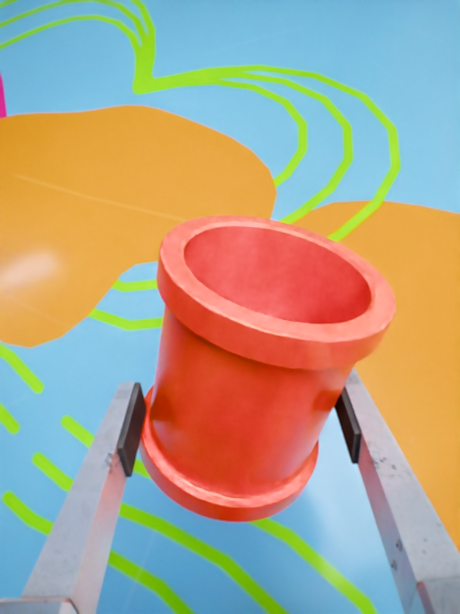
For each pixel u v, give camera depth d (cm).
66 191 36.8
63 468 28.2
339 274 15.2
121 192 36.4
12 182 37.6
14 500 27.6
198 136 38.2
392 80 39.3
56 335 31.8
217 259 15.9
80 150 38.4
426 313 30.6
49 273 33.8
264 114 38.7
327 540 25.6
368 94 38.8
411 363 29.3
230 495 14.5
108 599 25.2
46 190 37.0
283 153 36.8
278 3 44.5
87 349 31.2
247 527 26.2
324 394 12.5
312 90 39.4
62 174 37.5
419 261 32.2
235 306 10.7
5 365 31.1
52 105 40.8
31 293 33.3
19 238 35.3
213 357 11.6
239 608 24.6
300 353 10.4
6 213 36.3
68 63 43.0
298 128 37.8
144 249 34.1
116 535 26.5
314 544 25.6
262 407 12.1
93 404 29.7
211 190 35.8
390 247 32.8
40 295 33.1
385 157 36.0
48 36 44.8
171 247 12.7
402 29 41.9
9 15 46.7
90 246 34.5
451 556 9.2
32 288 33.4
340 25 42.6
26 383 30.5
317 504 26.4
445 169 35.2
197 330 11.0
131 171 37.1
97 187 36.7
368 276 13.9
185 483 14.6
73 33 44.7
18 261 34.4
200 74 41.1
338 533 25.7
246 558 25.5
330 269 15.5
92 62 42.8
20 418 29.6
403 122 37.3
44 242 35.0
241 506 14.3
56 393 30.1
